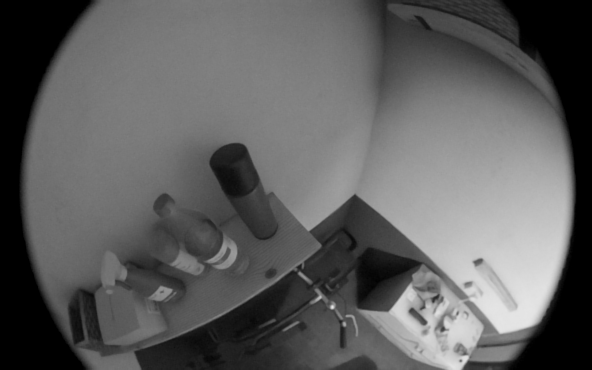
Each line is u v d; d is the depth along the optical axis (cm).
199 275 33.1
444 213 55.6
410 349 62.4
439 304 57.1
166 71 15.4
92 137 10.1
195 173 31.1
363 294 140.7
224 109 27.3
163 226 31.3
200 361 79.7
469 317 39.0
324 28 25.9
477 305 37.2
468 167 37.4
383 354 87.8
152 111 17.8
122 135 15.3
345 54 34.7
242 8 14.8
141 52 9.9
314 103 40.8
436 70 30.5
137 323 14.2
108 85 8.6
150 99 16.3
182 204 32.7
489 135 24.4
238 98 27.7
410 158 61.7
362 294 140.9
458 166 41.6
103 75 6.7
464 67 20.6
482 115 23.9
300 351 105.3
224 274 34.9
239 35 18.8
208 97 23.7
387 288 104.6
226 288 32.4
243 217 31.8
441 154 46.8
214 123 27.7
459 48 17.6
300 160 52.1
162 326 20.9
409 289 70.8
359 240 141.7
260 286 32.9
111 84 8.9
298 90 35.0
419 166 59.2
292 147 46.2
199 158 29.9
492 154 25.7
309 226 92.9
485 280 32.5
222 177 22.7
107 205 17.3
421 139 52.1
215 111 26.3
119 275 14.3
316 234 111.8
